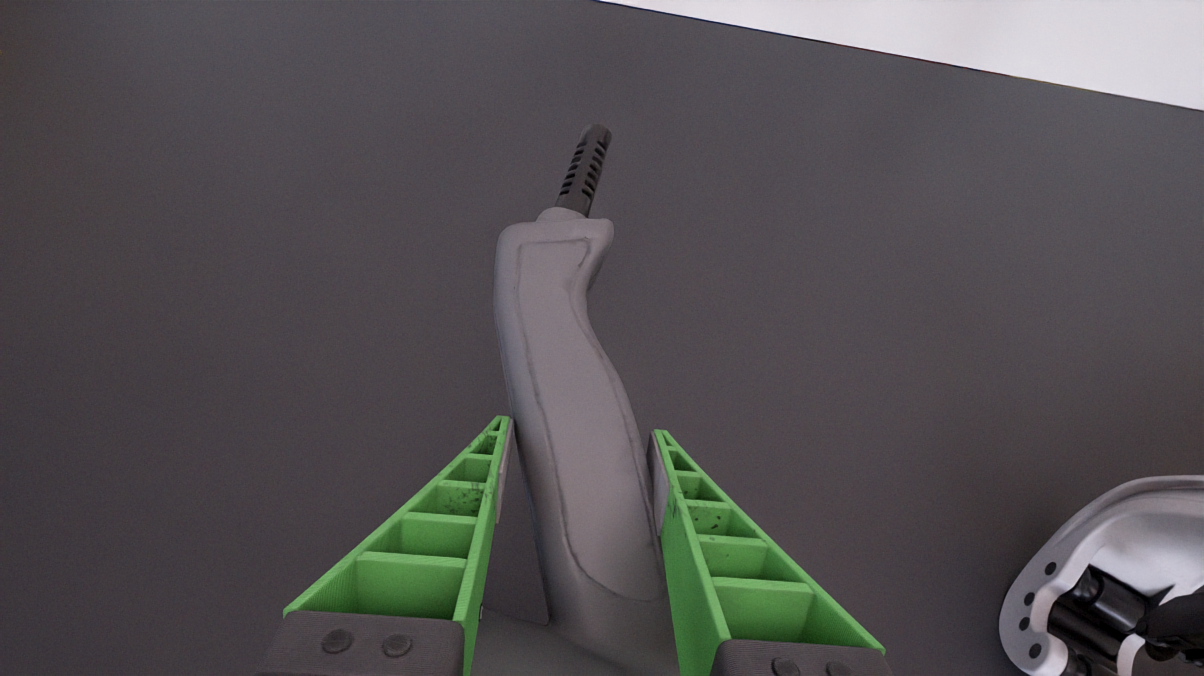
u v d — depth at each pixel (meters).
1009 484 0.361
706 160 0.455
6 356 0.326
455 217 0.403
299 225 0.386
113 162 0.391
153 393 0.326
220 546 0.295
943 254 0.440
